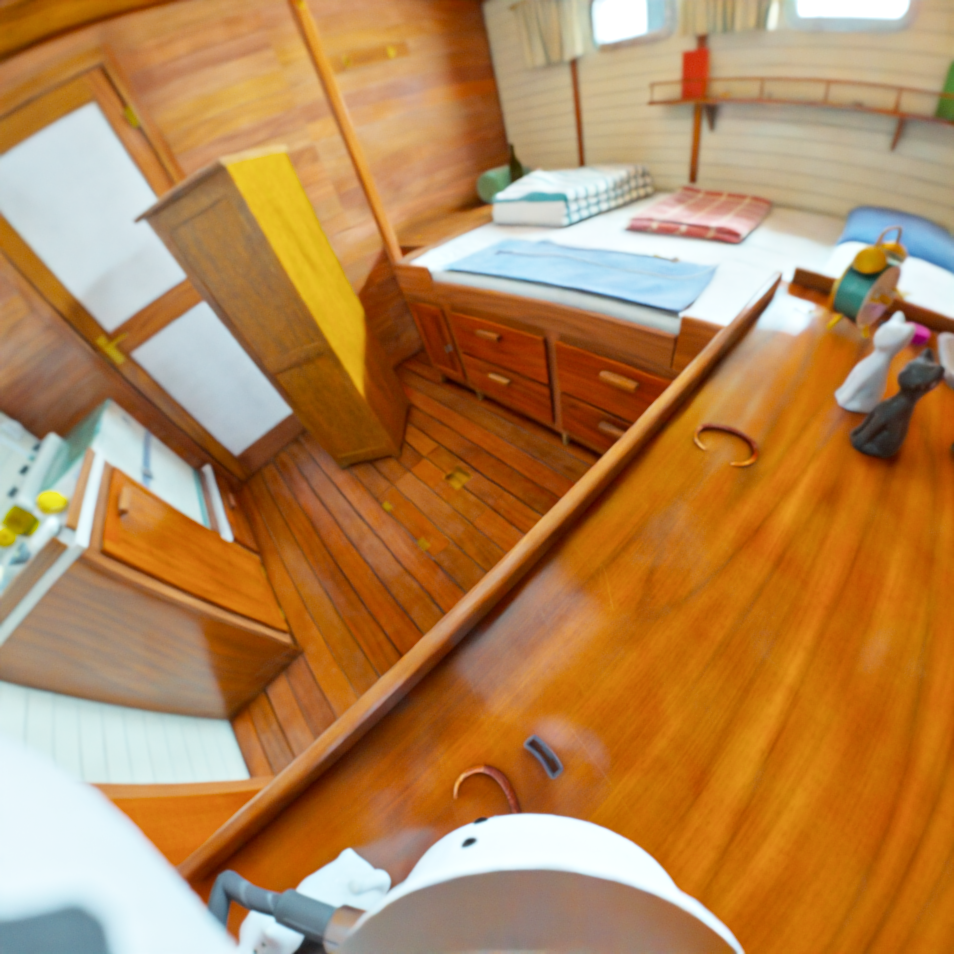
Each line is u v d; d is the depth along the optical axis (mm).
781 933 120
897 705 169
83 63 523
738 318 398
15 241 691
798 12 588
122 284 1058
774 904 131
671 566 272
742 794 173
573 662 248
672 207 1178
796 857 142
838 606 218
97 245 916
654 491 316
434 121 1506
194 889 185
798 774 169
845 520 253
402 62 1214
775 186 1127
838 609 217
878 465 271
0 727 414
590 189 1245
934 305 441
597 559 291
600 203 1321
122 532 705
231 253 879
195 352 1423
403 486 1606
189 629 829
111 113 689
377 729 247
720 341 377
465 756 225
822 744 174
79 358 1058
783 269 805
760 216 1044
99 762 579
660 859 164
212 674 957
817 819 150
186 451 1607
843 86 688
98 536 630
